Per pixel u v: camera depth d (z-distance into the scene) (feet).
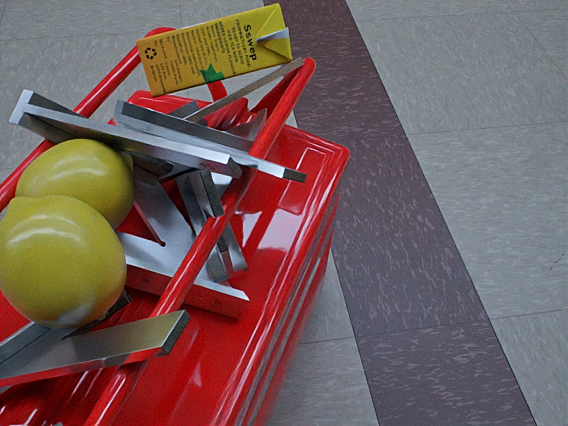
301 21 3.305
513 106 2.864
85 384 1.078
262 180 1.456
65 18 3.237
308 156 1.531
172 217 1.268
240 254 1.193
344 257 2.217
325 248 1.792
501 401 1.861
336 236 2.283
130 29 3.188
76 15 3.261
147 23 3.234
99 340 0.909
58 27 3.175
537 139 2.708
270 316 1.219
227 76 1.321
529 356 1.970
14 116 1.166
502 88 2.958
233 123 1.530
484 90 2.941
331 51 3.119
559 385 1.905
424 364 1.936
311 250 1.487
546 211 2.411
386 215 2.364
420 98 2.879
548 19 3.418
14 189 1.125
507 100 2.894
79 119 1.125
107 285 0.933
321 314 2.048
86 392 1.069
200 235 1.035
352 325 2.024
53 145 1.204
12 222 0.901
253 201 1.409
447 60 3.103
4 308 1.195
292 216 1.397
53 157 1.072
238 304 1.163
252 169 1.152
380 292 2.118
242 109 1.568
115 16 3.269
